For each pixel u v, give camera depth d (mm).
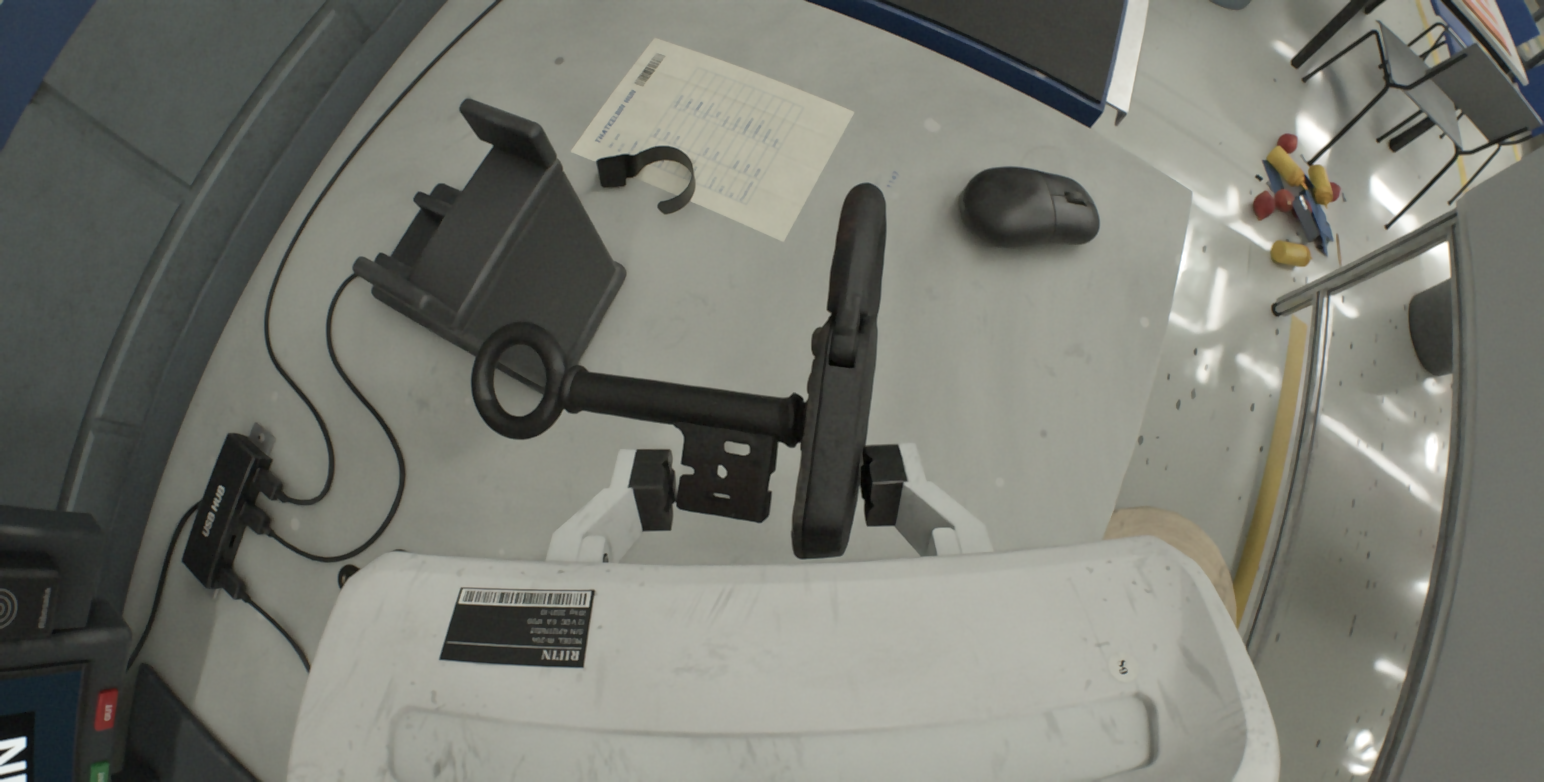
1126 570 116
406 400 384
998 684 98
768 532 371
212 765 303
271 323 395
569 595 116
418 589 115
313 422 379
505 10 459
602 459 379
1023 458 383
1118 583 113
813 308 402
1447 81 924
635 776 89
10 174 171
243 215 373
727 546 369
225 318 391
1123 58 501
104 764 201
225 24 287
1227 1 1624
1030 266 412
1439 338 1268
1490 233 627
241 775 306
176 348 349
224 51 299
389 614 109
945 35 464
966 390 392
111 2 191
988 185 388
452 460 377
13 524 147
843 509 143
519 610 112
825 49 449
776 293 404
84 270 256
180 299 356
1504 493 504
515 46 449
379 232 411
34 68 159
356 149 425
